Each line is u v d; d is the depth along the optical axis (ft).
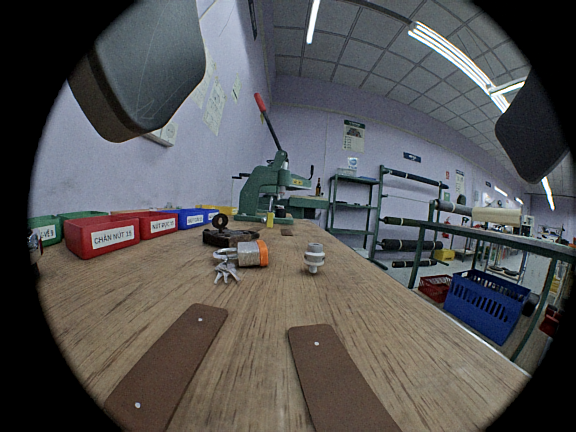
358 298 0.395
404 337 0.238
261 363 0.183
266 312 0.311
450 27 1.902
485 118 6.219
